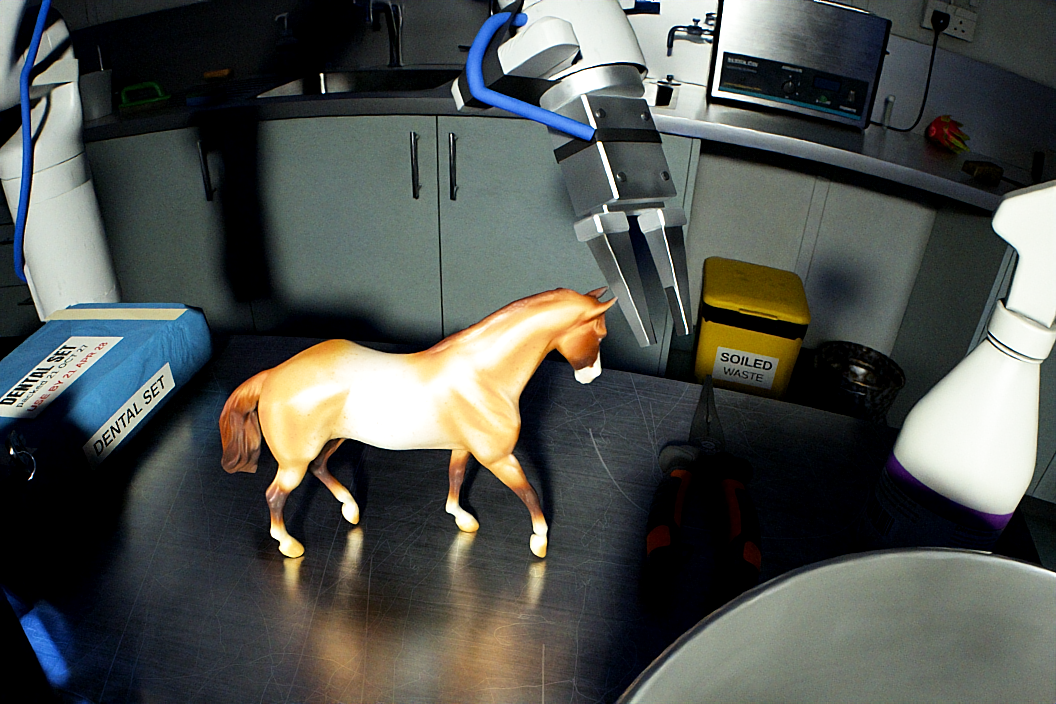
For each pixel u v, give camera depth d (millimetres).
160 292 1902
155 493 462
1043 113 1424
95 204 579
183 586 408
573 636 394
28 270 599
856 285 2036
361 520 446
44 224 544
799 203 1884
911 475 380
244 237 1735
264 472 475
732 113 1397
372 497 460
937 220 1773
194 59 1770
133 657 375
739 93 1444
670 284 421
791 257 2025
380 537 437
